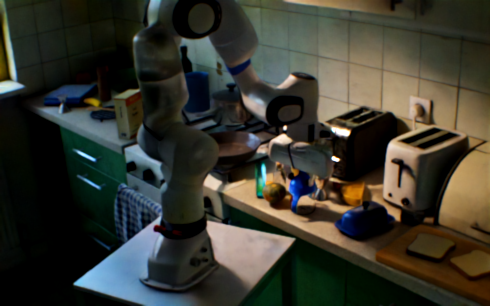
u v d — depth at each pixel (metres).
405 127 2.228
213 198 2.188
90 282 1.722
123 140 2.611
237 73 1.746
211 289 1.665
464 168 1.815
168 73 1.498
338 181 2.154
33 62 3.231
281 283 1.924
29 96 3.279
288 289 1.921
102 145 2.730
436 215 1.841
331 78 2.415
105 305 1.693
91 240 3.154
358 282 1.806
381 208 1.848
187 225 1.684
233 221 2.175
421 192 1.880
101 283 1.715
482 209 1.737
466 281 1.554
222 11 1.519
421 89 2.124
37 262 3.581
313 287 1.966
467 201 1.771
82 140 2.865
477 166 1.799
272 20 2.548
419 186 1.873
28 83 3.250
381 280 1.734
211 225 1.972
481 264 1.593
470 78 1.967
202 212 1.710
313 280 1.955
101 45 3.453
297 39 2.480
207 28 1.450
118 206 2.555
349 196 1.984
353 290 1.833
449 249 1.669
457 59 1.980
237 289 1.659
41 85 3.301
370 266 1.718
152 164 2.423
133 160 2.526
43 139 3.376
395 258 1.669
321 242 1.837
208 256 1.750
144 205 2.424
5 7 3.044
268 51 2.625
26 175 3.412
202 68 2.998
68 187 3.245
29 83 3.254
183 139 1.560
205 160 1.554
